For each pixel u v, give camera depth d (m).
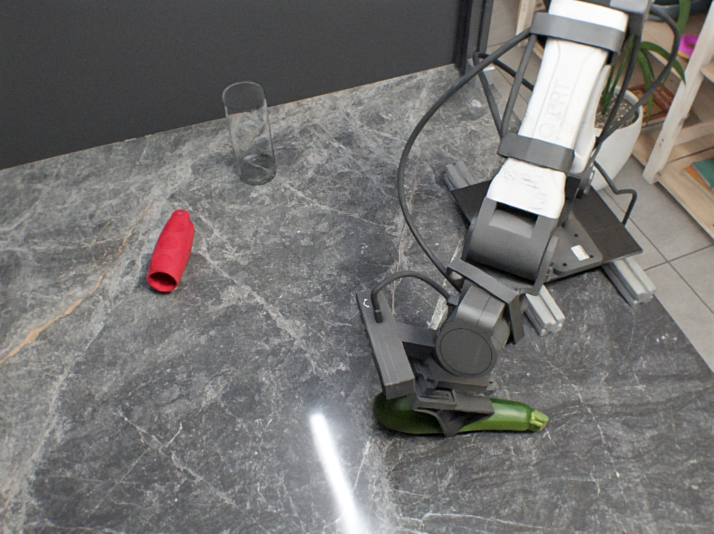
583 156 0.813
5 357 0.899
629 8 0.567
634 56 0.742
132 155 1.131
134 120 1.130
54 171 1.112
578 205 0.996
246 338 0.910
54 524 0.766
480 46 1.205
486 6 1.145
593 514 0.763
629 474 0.790
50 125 1.085
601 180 2.245
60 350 0.905
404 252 0.996
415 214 1.041
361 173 1.097
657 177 2.277
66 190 1.085
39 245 1.016
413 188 1.075
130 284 0.969
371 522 0.761
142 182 1.093
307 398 0.855
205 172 1.104
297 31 1.107
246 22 1.065
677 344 0.894
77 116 1.089
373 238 1.013
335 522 0.762
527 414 0.800
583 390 0.856
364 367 0.880
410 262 0.984
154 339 0.912
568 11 0.586
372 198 1.063
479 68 0.636
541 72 0.604
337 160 1.117
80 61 1.022
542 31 0.594
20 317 0.938
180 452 0.815
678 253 2.138
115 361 0.893
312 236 1.018
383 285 0.673
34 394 0.866
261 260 0.991
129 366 0.888
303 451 0.813
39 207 1.063
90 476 0.799
